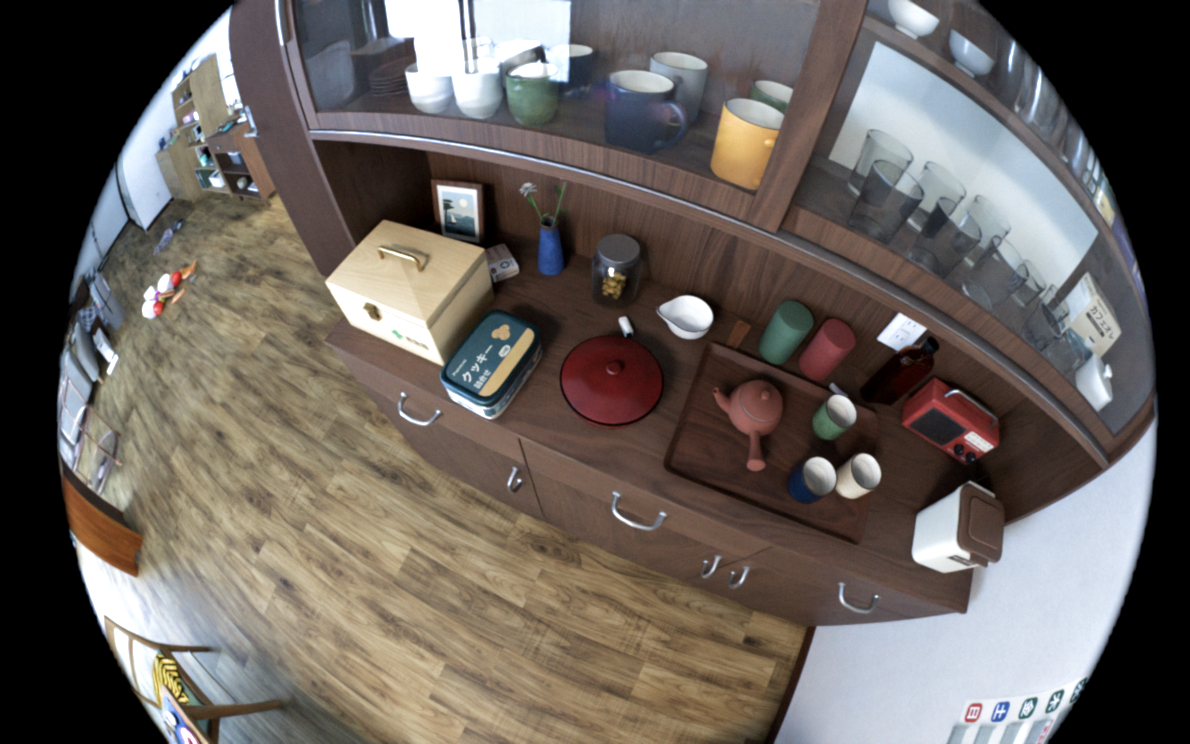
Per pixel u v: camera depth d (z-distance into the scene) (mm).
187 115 1601
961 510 577
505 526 1507
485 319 786
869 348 811
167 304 1886
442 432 1013
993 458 728
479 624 1345
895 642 879
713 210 436
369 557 1407
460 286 739
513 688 1256
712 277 857
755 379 833
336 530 1436
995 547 539
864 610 733
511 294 896
